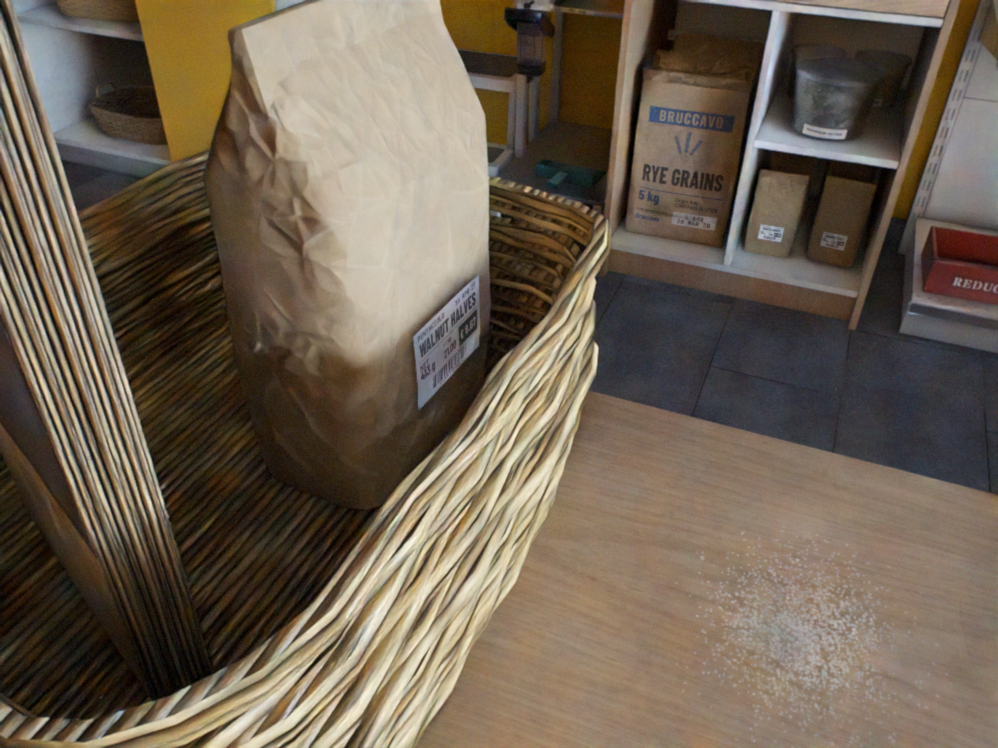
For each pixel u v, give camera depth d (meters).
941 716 0.400
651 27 2.196
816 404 1.946
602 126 2.726
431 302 0.371
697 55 2.188
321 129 0.298
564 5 2.245
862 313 2.254
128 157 2.856
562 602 0.449
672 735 0.391
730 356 2.092
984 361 2.087
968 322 2.060
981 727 0.396
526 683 0.411
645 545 0.481
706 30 2.431
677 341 2.141
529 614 0.443
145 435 0.435
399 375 0.361
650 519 0.497
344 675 0.249
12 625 0.343
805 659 0.424
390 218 0.324
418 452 0.405
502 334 0.494
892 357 2.096
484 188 0.389
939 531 0.493
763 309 2.265
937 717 0.400
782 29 2.012
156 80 2.542
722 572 0.467
